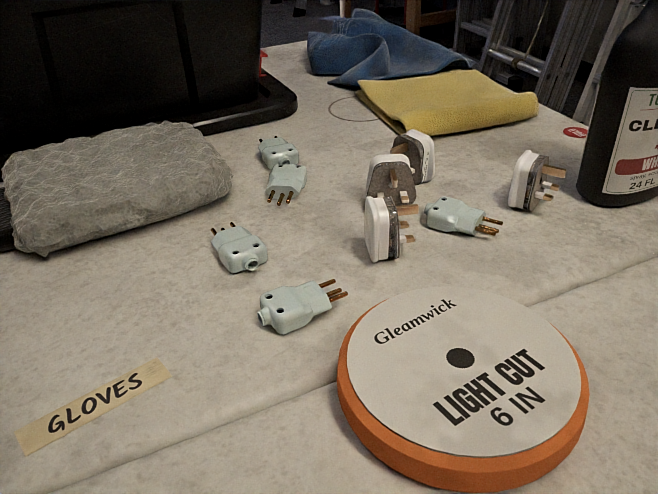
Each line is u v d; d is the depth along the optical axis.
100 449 0.370
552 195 0.561
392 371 0.376
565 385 0.362
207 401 0.399
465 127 0.718
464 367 0.377
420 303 0.428
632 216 0.568
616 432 0.369
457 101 0.772
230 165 0.678
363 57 0.905
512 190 0.566
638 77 0.505
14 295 0.497
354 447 0.366
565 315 0.458
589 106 2.241
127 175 0.572
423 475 0.334
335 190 0.625
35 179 0.568
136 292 0.496
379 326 0.410
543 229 0.554
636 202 0.581
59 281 0.511
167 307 0.479
